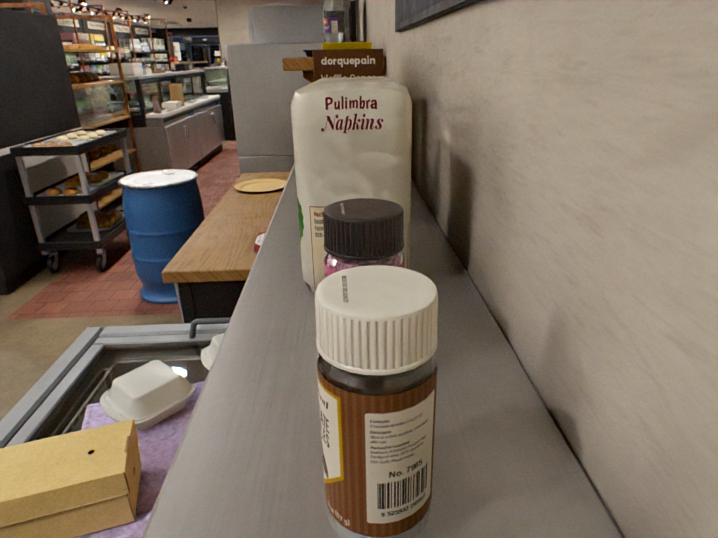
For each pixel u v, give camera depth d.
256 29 3.493
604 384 0.217
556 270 0.263
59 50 3.949
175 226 2.972
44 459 0.674
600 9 0.210
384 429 0.173
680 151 0.163
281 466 0.240
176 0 12.451
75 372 1.016
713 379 0.152
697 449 0.160
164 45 13.809
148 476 0.760
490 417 0.270
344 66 0.553
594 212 0.221
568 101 0.242
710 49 0.149
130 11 15.060
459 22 0.453
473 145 0.419
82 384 1.053
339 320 0.163
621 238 0.200
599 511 0.214
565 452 0.245
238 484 0.231
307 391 0.294
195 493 0.226
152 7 14.022
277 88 2.860
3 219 3.233
